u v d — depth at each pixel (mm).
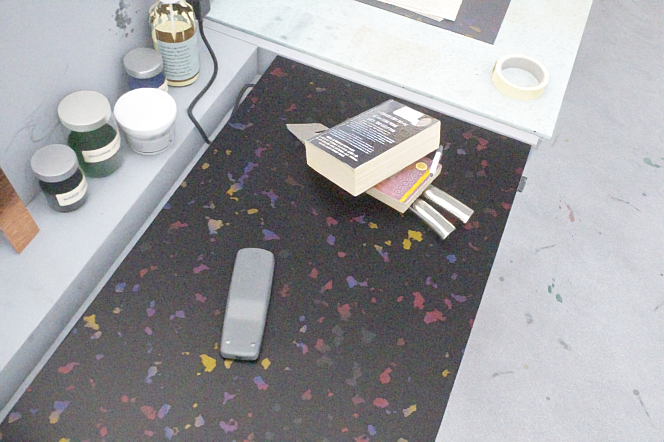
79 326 838
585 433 1753
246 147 1042
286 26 1227
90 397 786
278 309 877
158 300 870
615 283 2046
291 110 1099
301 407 802
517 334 1910
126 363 815
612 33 2806
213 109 1111
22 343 823
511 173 1059
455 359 857
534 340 1904
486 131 1110
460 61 1212
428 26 1264
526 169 2297
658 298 2027
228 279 898
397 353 855
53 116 928
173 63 1067
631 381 1854
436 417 809
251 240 939
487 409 1768
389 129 968
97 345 825
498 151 1085
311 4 1273
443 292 916
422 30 1256
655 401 1825
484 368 1838
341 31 1232
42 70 869
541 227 2151
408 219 986
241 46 1189
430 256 949
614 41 2774
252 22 1225
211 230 943
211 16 1225
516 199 2213
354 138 955
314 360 839
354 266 928
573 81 2598
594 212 2209
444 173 1046
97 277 944
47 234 919
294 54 1189
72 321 917
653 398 1829
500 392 1800
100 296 866
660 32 2841
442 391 830
